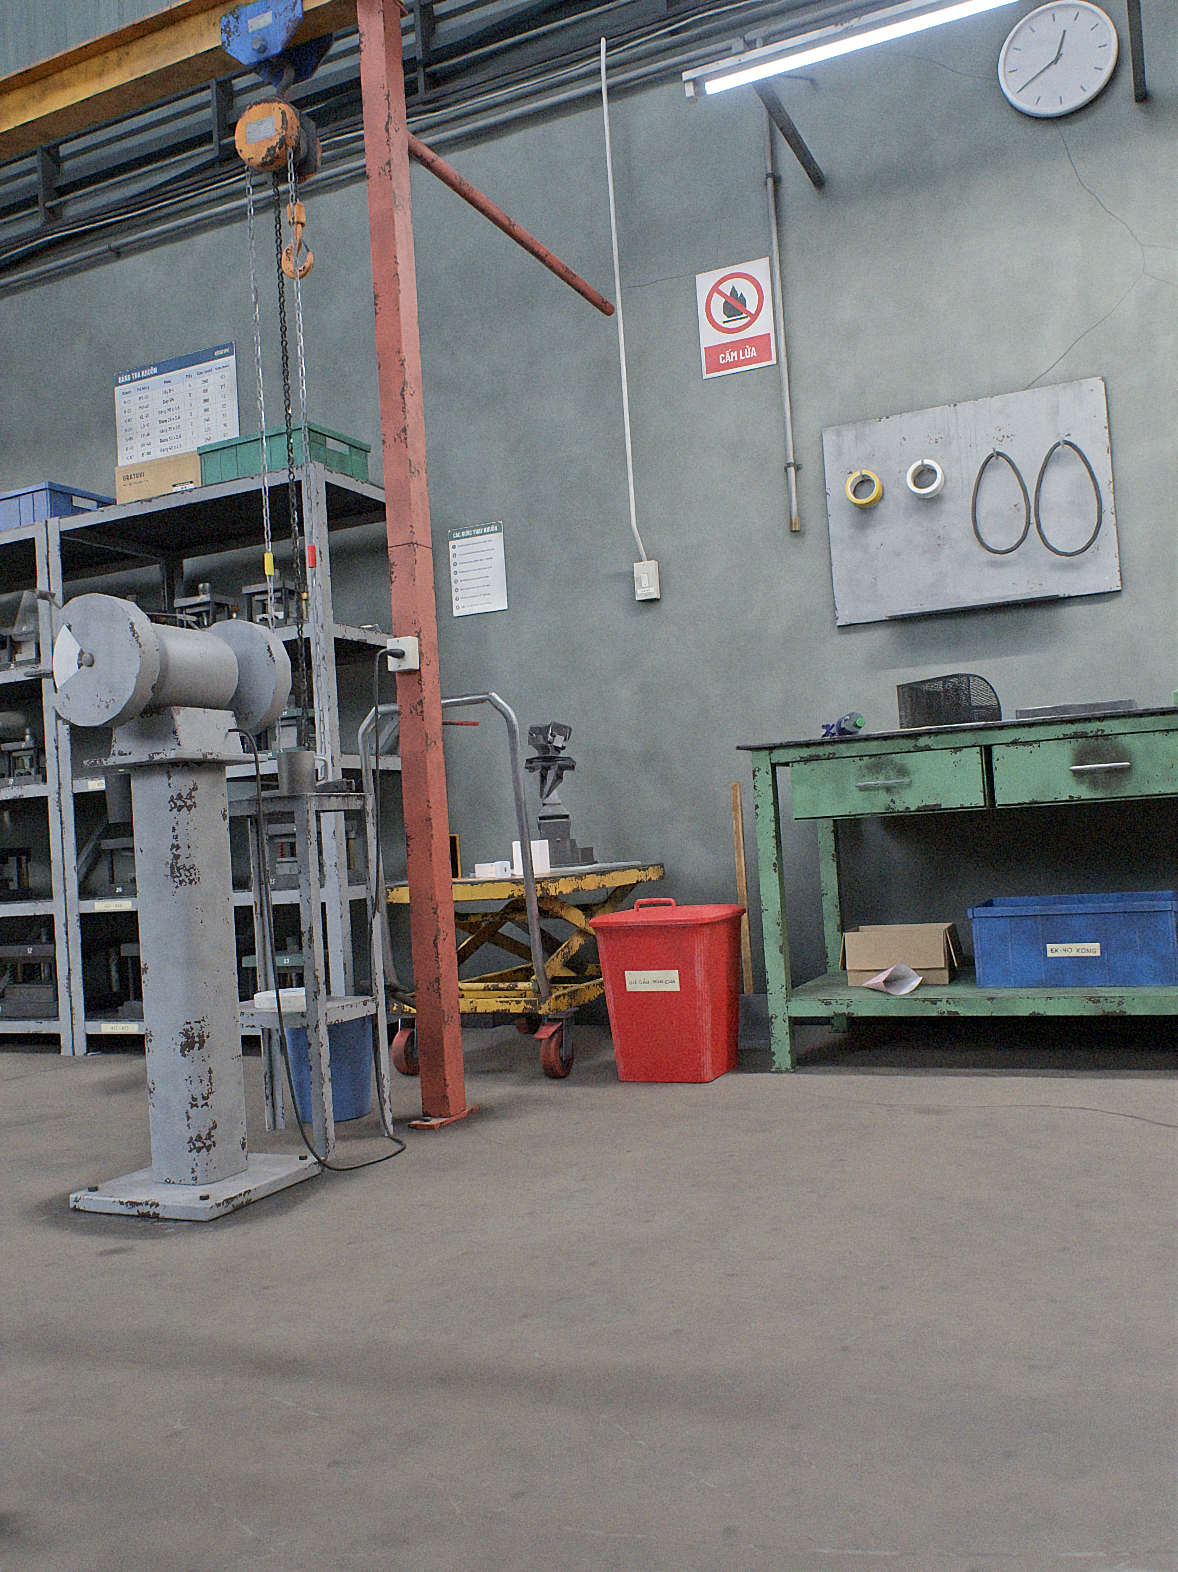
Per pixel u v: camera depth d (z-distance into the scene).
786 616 4.019
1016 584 3.720
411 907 2.949
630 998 3.239
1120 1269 1.719
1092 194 3.651
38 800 5.217
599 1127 2.772
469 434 4.487
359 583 4.674
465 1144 2.694
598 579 4.284
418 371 3.021
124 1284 1.924
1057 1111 2.640
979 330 3.780
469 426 4.487
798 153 3.779
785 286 4.022
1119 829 3.621
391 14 3.023
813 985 3.536
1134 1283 1.665
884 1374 1.443
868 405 3.915
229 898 2.474
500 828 4.433
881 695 3.898
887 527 3.873
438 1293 1.802
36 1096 3.593
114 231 5.159
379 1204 2.277
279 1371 1.561
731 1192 2.211
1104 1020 3.636
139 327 5.108
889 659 3.888
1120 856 3.620
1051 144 3.697
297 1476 1.292
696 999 3.167
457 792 4.504
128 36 3.335
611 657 4.264
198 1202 2.249
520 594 4.403
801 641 4.000
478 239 4.474
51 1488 1.296
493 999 3.421
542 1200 2.237
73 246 5.253
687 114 4.157
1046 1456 1.234
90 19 5.356
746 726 4.072
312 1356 1.602
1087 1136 2.424
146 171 5.049
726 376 4.101
